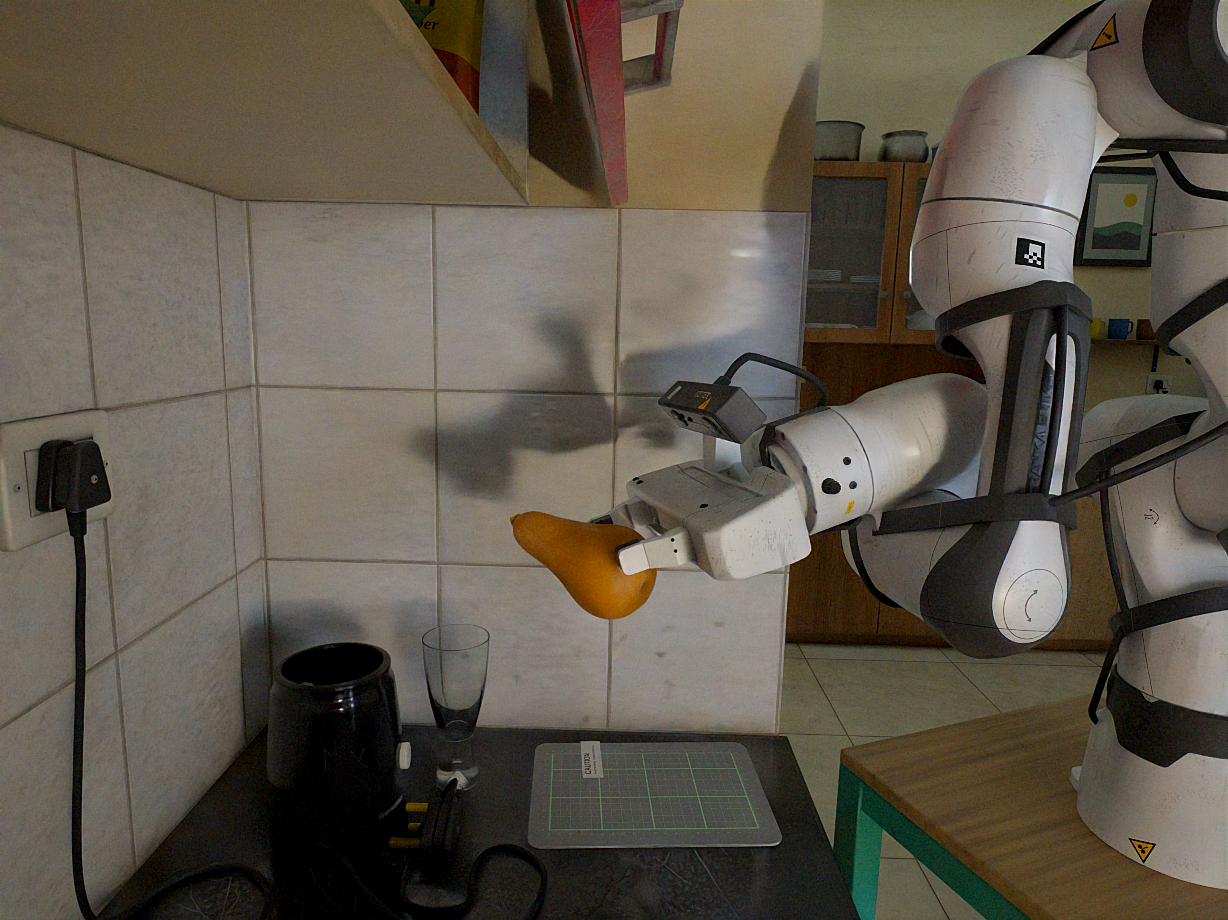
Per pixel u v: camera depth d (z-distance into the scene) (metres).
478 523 0.878
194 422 0.744
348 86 0.407
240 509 0.839
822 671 3.039
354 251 0.831
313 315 0.843
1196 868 0.625
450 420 0.859
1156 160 0.596
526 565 0.885
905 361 3.490
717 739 0.900
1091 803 0.698
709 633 0.895
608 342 0.843
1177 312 0.597
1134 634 0.661
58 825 0.573
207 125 0.497
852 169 3.063
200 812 0.747
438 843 0.684
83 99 0.443
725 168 0.816
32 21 0.325
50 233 0.551
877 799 0.766
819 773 2.342
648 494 0.590
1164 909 0.596
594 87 0.412
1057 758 0.805
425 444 0.864
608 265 0.830
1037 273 0.522
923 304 0.585
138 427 0.657
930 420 0.560
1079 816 0.709
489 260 0.831
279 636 0.904
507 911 0.630
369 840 0.712
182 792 0.739
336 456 0.868
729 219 0.820
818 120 3.340
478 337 0.844
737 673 0.902
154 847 0.695
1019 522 0.505
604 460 0.864
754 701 0.907
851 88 3.317
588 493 0.870
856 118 3.337
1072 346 0.513
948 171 0.558
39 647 0.550
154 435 0.680
